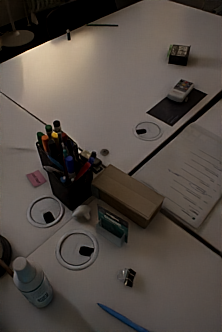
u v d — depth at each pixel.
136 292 0.558
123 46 1.264
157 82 1.069
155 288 0.562
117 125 0.911
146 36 1.327
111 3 1.531
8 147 0.854
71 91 1.041
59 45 1.284
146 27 1.394
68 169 0.648
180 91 0.977
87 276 0.581
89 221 0.665
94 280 0.575
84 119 0.934
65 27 1.400
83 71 1.130
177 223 0.702
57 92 1.039
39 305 0.527
